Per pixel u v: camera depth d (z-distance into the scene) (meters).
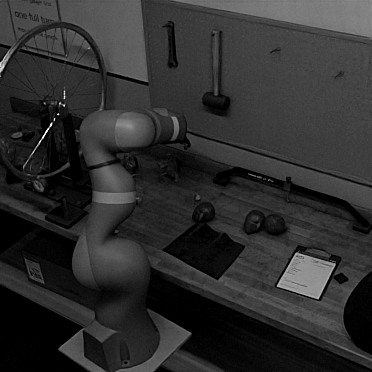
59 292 3.261
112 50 2.808
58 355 3.218
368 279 1.854
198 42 2.508
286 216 2.575
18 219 3.993
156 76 2.721
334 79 2.261
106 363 2.155
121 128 1.955
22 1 2.952
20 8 2.984
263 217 2.470
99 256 2.007
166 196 2.722
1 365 3.185
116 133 1.958
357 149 2.356
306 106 2.383
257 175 2.637
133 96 2.881
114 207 1.993
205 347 2.957
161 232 2.532
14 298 3.555
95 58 2.892
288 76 2.360
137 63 2.766
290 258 2.371
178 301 3.199
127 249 2.026
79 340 2.305
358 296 1.911
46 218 2.617
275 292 2.240
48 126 2.681
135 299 2.077
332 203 2.539
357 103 2.278
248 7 2.324
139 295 2.075
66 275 3.141
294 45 2.280
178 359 2.909
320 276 2.287
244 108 2.548
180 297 3.220
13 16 3.039
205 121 2.698
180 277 2.323
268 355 2.903
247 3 2.317
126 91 2.890
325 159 2.457
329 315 2.143
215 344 2.969
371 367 2.002
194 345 2.970
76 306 3.205
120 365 2.188
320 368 2.832
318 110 2.363
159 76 2.712
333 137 2.406
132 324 2.141
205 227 2.521
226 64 2.487
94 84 2.983
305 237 2.467
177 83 2.676
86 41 2.869
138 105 2.893
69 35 2.909
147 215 2.623
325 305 2.180
